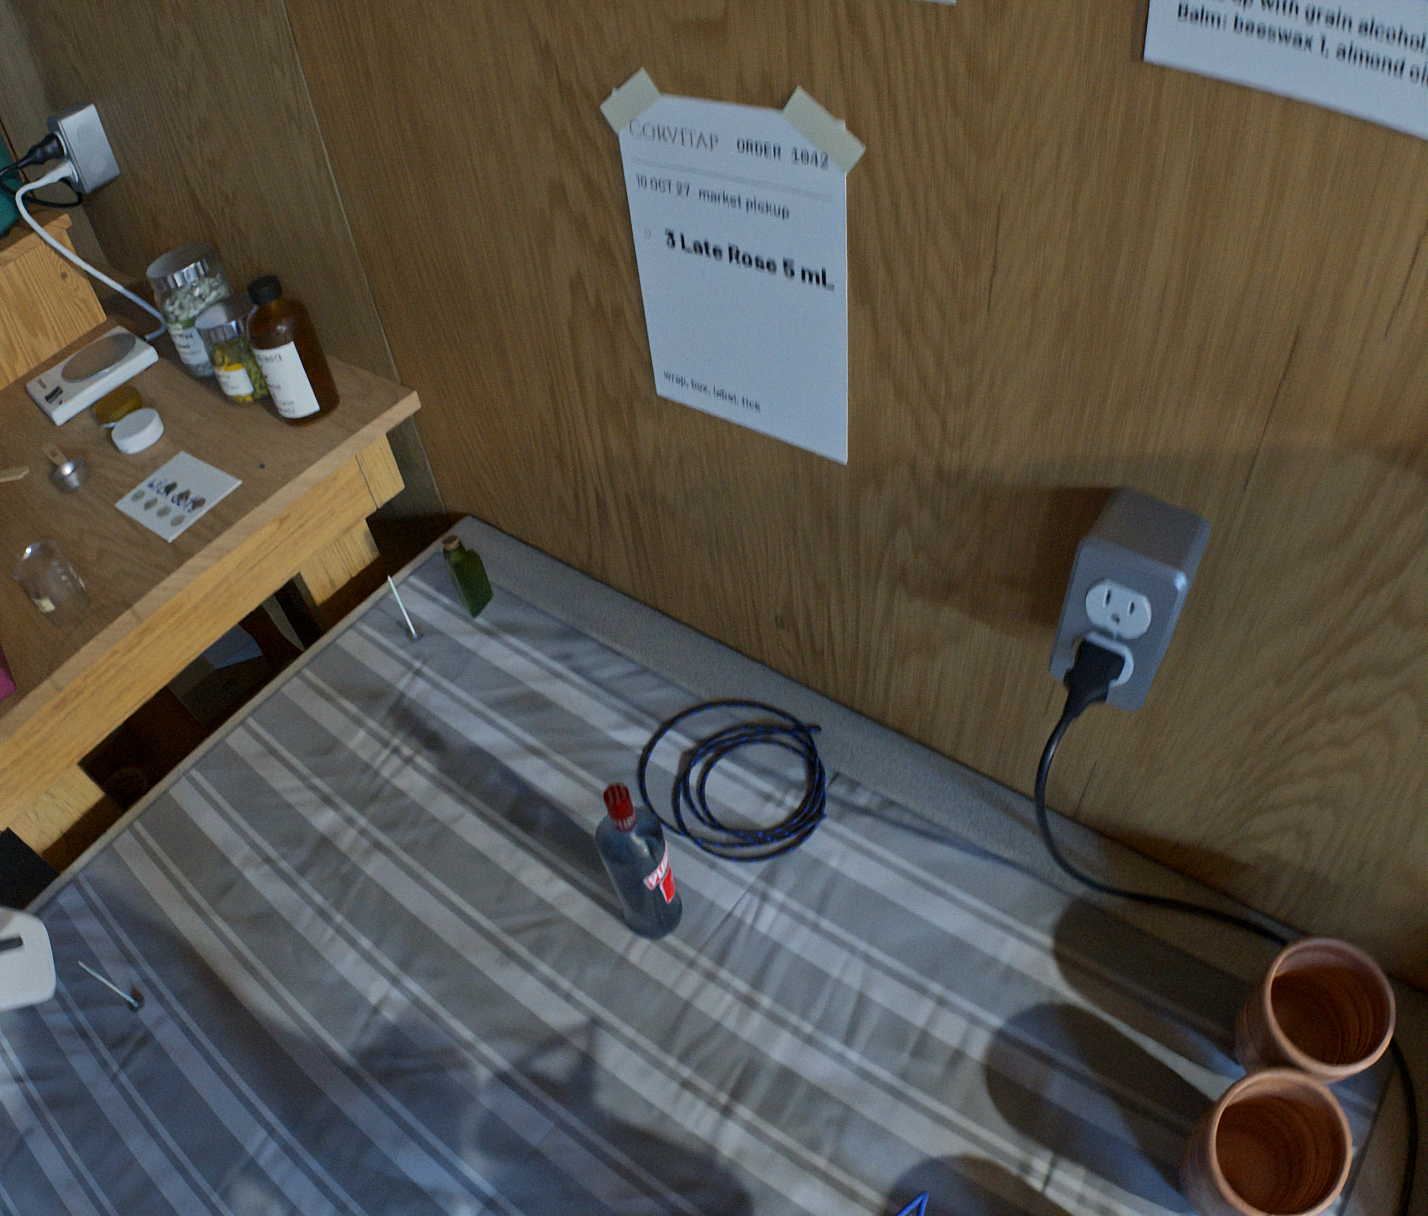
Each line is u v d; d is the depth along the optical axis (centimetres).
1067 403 44.9
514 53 51.1
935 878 63.3
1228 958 56.5
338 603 96.0
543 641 81.3
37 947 35.1
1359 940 53.9
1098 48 32.6
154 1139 53.0
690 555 74.6
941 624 61.5
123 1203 49.7
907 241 44.5
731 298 54.2
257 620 161.2
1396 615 39.5
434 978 61.0
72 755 71.1
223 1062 57.0
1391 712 42.7
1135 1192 47.3
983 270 43.0
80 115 90.2
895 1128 52.0
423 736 75.4
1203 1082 51.1
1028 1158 49.7
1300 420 37.2
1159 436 42.6
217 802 72.2
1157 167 34.4
